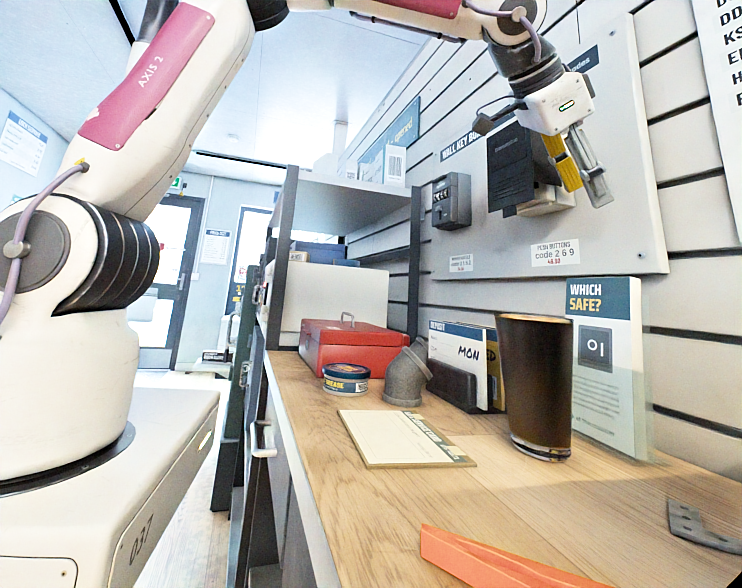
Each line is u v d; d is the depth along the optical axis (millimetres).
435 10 413
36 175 3290
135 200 360
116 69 2347
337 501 268
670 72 490
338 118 2779
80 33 2027
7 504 234
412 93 1375
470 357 536
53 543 212
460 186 860
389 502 272
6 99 2804
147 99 344
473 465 341
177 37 363
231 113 2828
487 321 772
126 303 372
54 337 284
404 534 238
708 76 444
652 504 307
